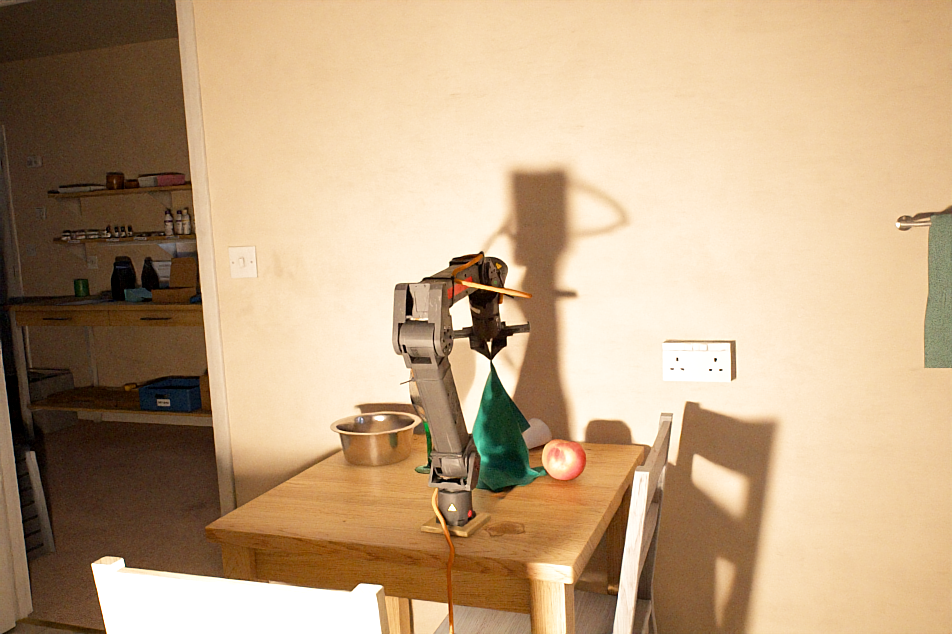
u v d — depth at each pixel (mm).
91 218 5643
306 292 2230
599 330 1964
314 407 2271
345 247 2170
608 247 1930
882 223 1724
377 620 995
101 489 4266
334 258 2186
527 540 1411
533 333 2022
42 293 5889
